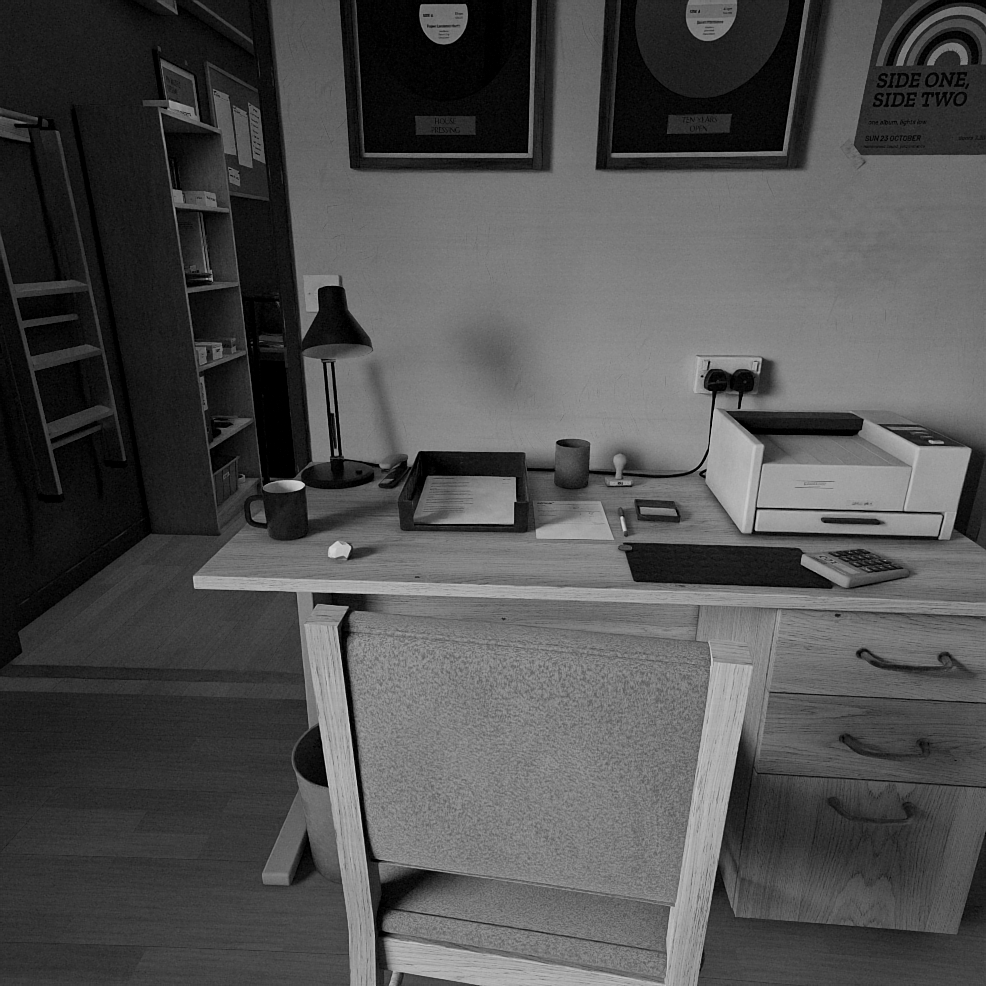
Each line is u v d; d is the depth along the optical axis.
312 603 1.604
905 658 1.185
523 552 1.284
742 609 1.372
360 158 1.559
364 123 1.546
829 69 1.477
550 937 0.868
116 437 2.808
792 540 1.347
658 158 1.526
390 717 0.735
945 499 1.311
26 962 1.344
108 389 2.744
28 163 2.457
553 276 1.641
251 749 1.878
